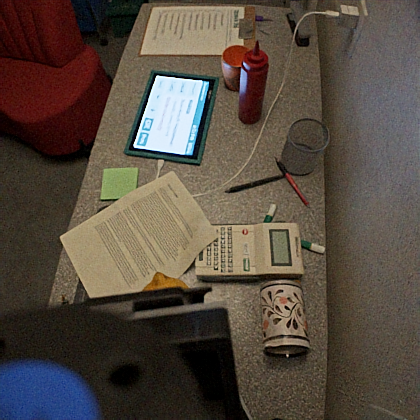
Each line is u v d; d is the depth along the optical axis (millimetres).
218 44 843
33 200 1688
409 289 351
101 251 632
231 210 662
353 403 454
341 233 610
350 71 627
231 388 152
